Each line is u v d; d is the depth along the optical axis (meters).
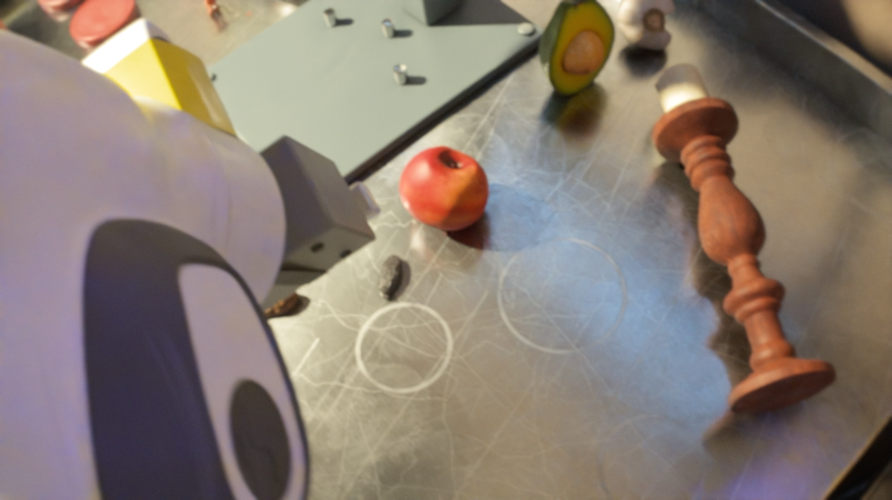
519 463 0.516
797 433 0.503
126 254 0.167
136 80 0.255
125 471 0.147
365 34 0.715
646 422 0.520
